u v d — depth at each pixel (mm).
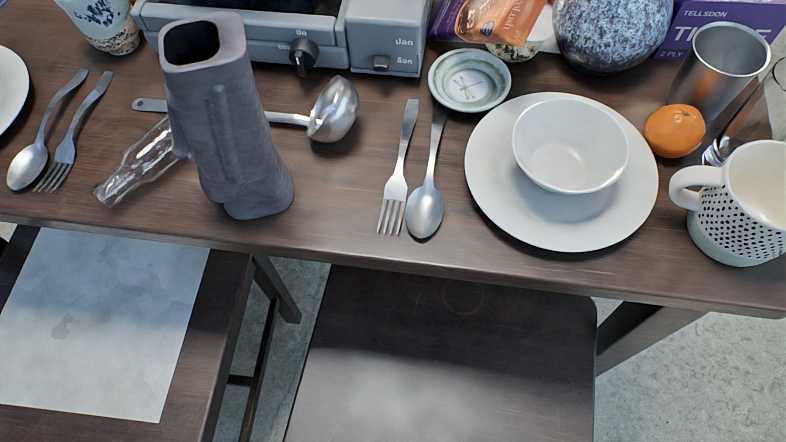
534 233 527
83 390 787
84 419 768
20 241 908
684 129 541
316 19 589
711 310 523
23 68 653
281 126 621
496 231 547
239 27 394
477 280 546
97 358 808
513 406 752
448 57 633
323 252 545
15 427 767
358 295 838
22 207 584
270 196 538
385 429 745
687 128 540
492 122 590
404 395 765
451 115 618
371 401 763
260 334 1278
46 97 657
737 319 1247
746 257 492
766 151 489
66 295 858
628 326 719
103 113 641
